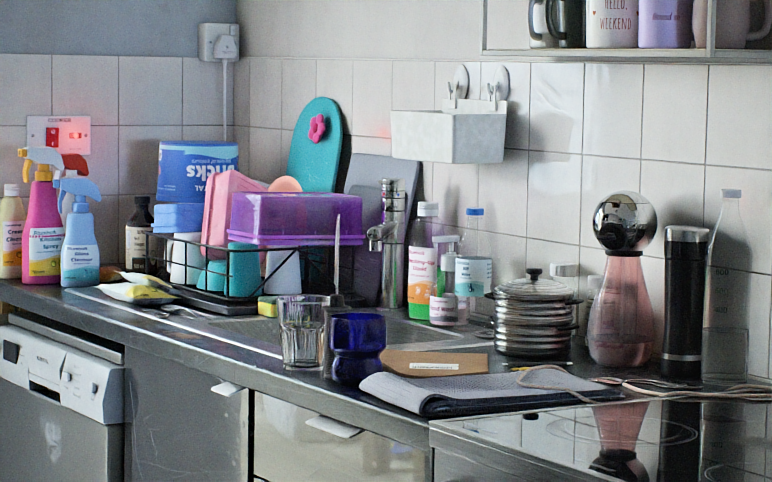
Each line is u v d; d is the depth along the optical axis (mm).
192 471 3050
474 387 2529
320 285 3589
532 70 3168
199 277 3513
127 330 3215
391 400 2471
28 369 3611
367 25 3660
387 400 2479
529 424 2299
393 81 3567
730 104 2738
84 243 3716
